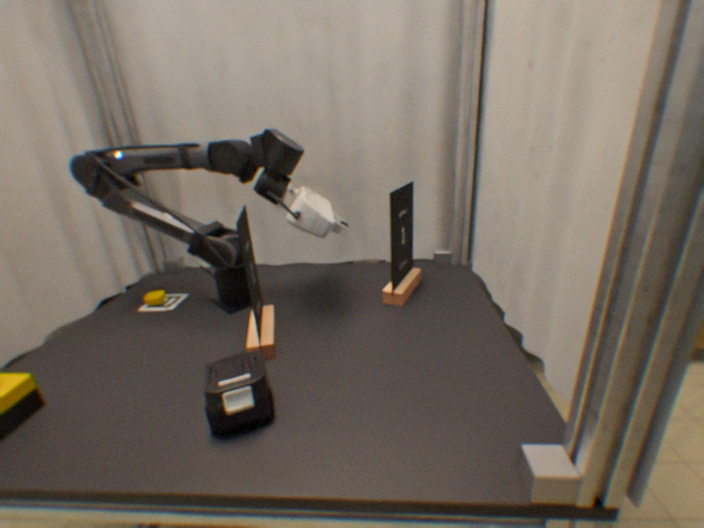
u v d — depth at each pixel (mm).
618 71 321
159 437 427
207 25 767
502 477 353
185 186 902
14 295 602
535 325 517
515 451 380
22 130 625
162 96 824
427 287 775
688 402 1371
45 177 666
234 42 775
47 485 375
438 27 739
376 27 748
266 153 612
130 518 394
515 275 577
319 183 876
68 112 737
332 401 466
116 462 397
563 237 446
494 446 387
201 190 912
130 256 892
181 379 528
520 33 527
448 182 864
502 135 646
